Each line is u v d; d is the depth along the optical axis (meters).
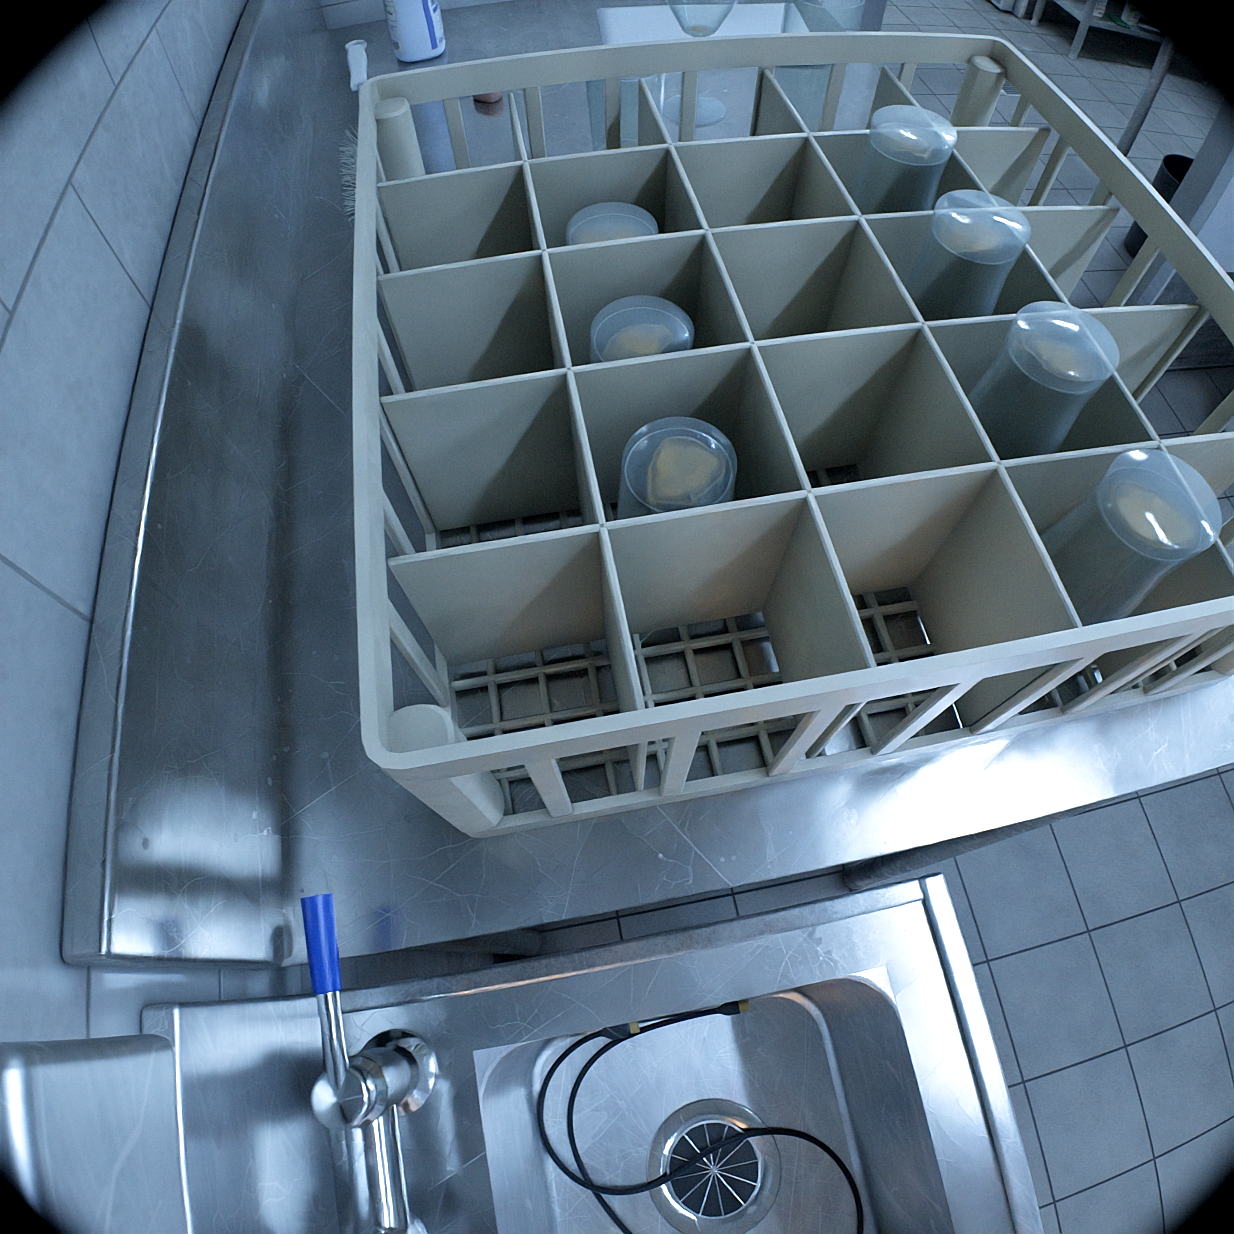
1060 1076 1.051
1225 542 0.403
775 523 0.341
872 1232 0.456
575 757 0.407
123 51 0.337
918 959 0.403
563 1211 0.469
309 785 0.402
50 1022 0.214
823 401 0.413
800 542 0.342
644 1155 0.484
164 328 0.355
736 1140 0.483
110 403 0.319
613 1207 0.470
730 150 0.454
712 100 0.694
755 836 0.387
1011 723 0.393
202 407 0.375
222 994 0.329
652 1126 0.493
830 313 0.478
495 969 0.400
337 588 0.457
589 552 0.333
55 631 0.260
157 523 0.313
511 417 0.379
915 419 0.396
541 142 0.519
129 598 0.285
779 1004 0.527
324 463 0.500
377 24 0.809
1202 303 0.381
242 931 0.324
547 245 0.498
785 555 0.368
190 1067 0.260
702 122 0.681
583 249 0.401
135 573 0.291
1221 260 1.348
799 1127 0.490
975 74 0.496
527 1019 0.394
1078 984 1.111
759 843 0.385
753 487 0.403
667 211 0.482
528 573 0.340
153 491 0.313
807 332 0.491
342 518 0.480
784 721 0.403
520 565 0.332
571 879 0.379
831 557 0.309
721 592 0.397
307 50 0.694
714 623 0.442
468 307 0.422
